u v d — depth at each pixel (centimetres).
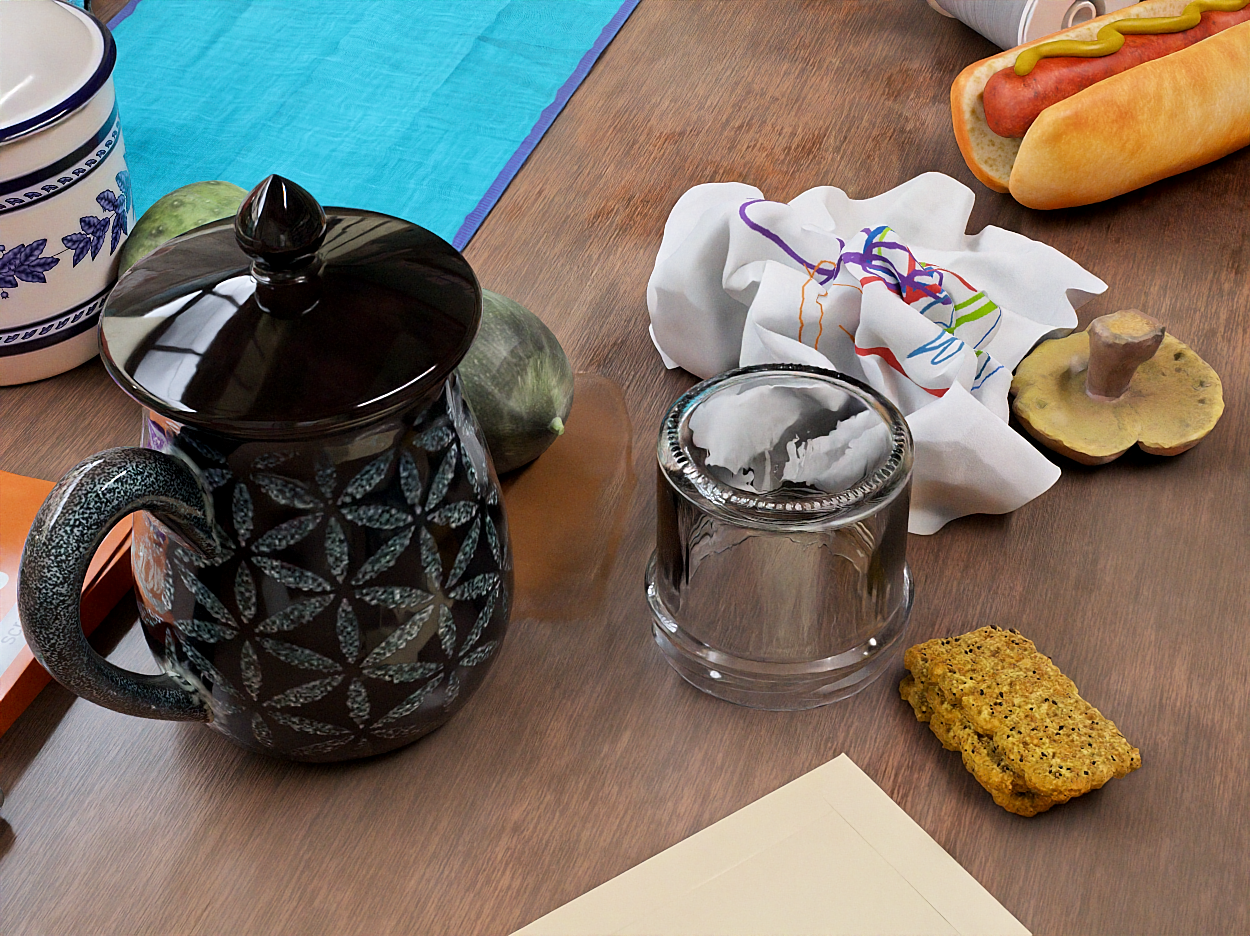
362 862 47.5
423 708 48.4
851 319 56.6
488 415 54.9
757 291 57.3
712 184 60.3
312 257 44.9
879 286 55.2
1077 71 66.2
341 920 46.3
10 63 56.3
